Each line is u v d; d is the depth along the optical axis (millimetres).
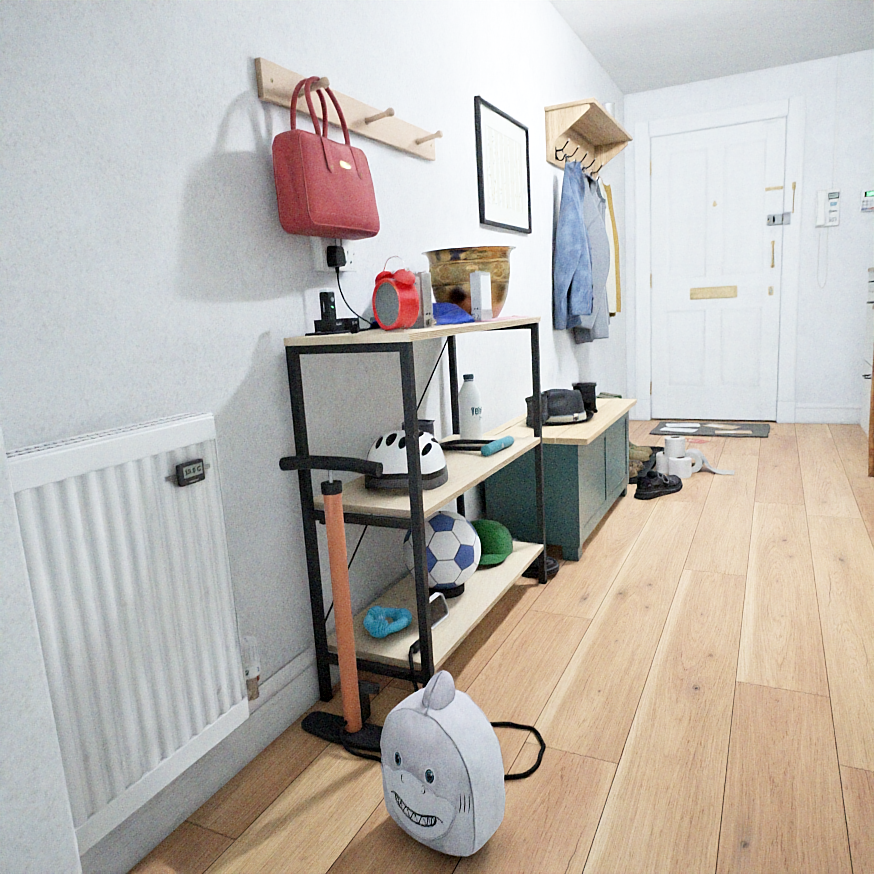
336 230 1506
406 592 1928
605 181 4329
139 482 1083
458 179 2350
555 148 3274
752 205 4559
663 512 2940
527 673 1733
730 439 4290
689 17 3481
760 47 3977
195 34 1283
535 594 2196
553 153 3256
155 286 1217
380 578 1954
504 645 1881
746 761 1363
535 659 1798
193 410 1305
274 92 1460
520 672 1739
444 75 2230
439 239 2231
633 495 3216
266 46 1459
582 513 2445
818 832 1176
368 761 1431
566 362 3638
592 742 1449
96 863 1122
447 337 2252
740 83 4450
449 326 1613
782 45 3966
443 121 2233
